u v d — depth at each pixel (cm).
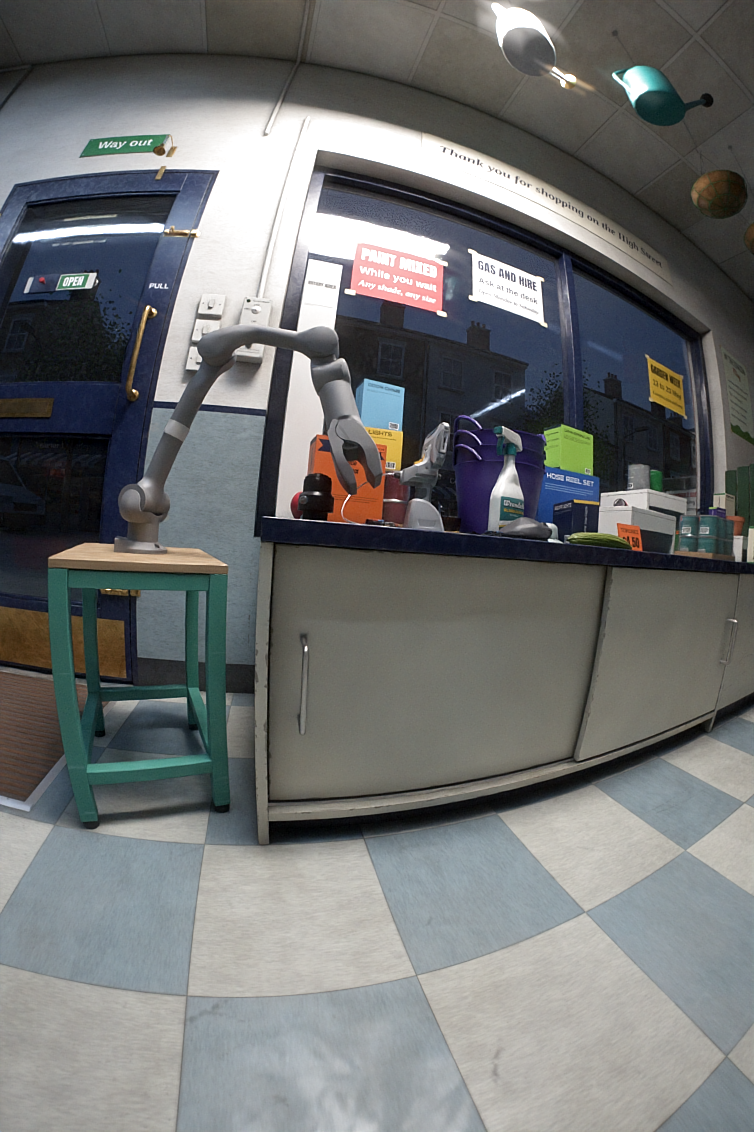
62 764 61.9
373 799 62.3
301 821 60.9
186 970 27.2
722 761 73.5
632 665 76.0
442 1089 14.8
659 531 103.7
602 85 96.2
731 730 89.6
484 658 67.3
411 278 144.5
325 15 79.7
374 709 62.1
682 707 84.5
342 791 61.3
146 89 90.2
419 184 136.5
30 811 45.1
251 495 119.5
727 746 80.6
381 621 61.8
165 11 63.7
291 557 57.6
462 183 134.8
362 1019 24.1
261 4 70.4
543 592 70.2
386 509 119.5
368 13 78.9
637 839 53.3
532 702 71.0
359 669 61.1
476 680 67.1
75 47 66.4
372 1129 10.8
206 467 115.3
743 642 94.1
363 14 79.5
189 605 90.6
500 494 83.1
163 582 56.0
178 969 26.9
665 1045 13.7
